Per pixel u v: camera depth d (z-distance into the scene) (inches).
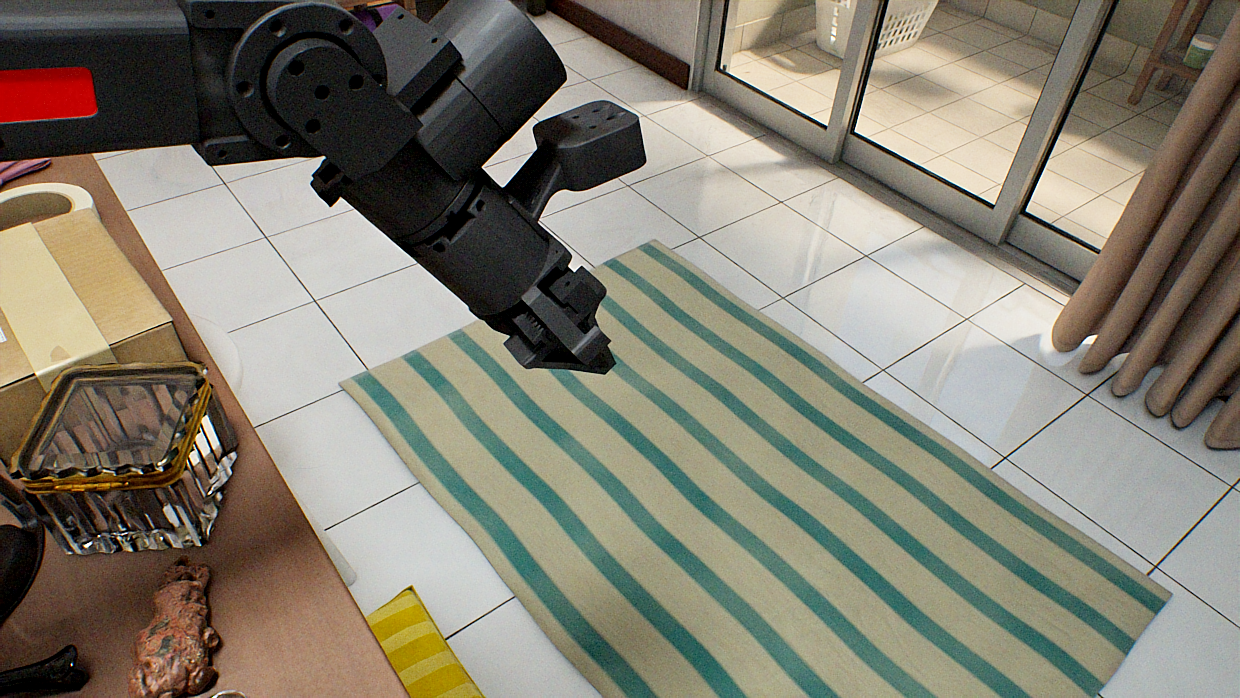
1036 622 53.57
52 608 20.89
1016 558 57.17
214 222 82.68
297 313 73.11
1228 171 59.72
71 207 32.84
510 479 60.29
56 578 21.50
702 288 77.72
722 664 50.61
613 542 56.71
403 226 15.13
